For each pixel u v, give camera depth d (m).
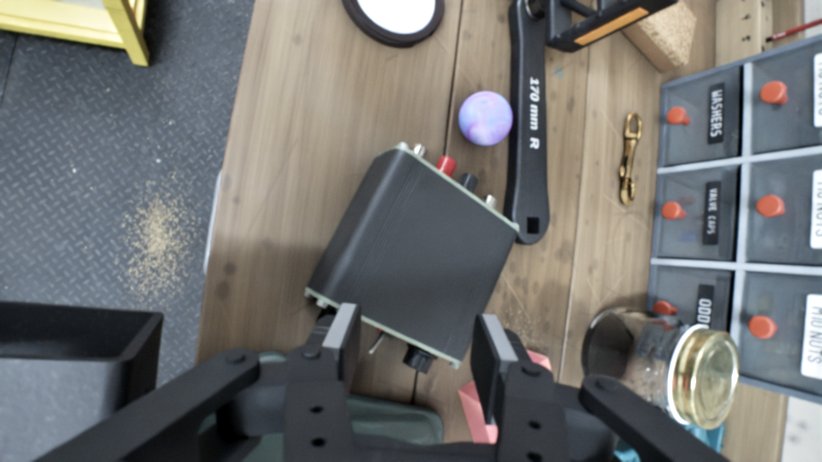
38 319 0.113
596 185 0.338
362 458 0.068
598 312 0.340
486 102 0.246
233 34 1.027
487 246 0.233
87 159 0.882
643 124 0.371
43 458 0.058
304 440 0.063
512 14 0.290
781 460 0.377
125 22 0.717
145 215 0.940
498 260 0.237
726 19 0.433
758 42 0.400
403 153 0.210
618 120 0.354
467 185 0.246
